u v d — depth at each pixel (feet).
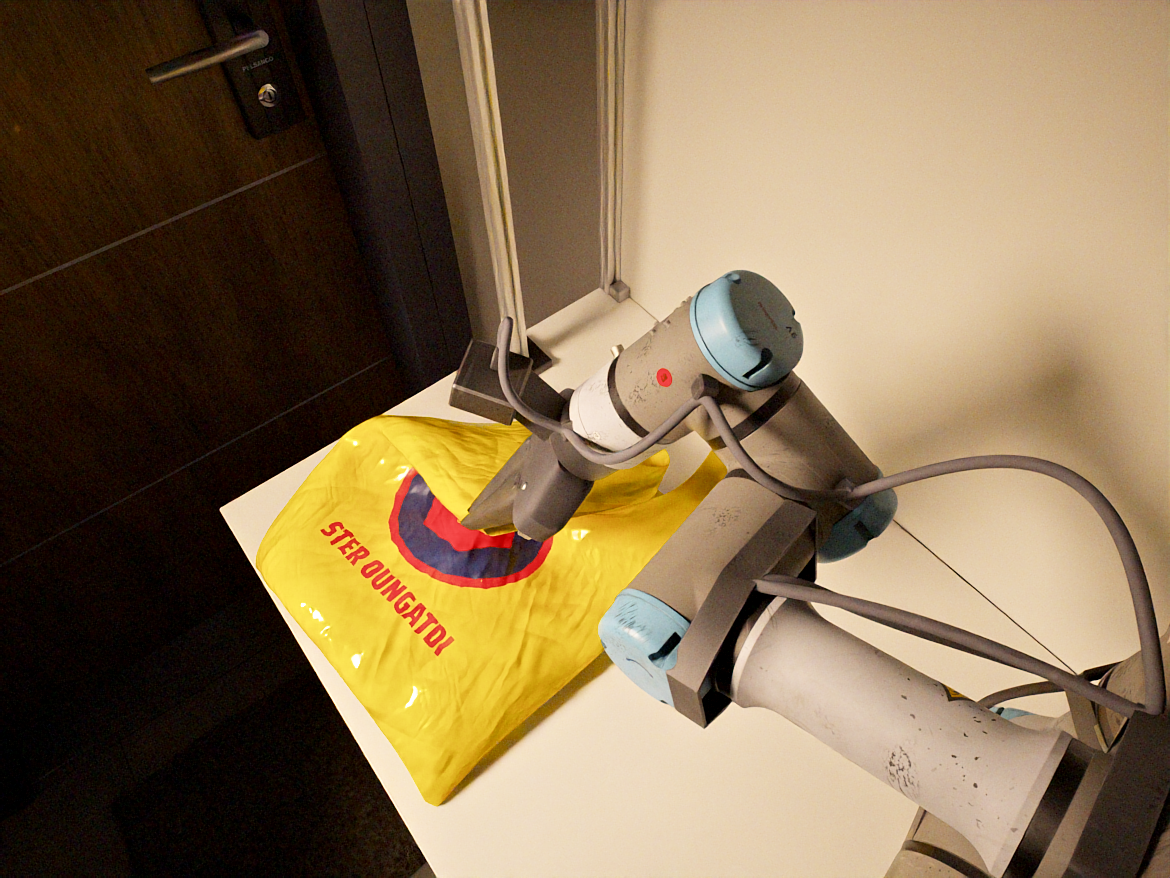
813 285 2.444
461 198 3.783
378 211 3.504
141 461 4.201
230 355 4.104
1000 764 1.028
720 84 2.321
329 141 3.552
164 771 4.801
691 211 2.743
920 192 1.966
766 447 1.409
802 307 2.538
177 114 3.199
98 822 4.675
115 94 3.023
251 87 3.224
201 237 3.595
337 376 4.653
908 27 1.772
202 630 5.312
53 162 3.046
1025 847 0.979
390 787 2.304
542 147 3.882
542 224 4.229
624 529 2.535
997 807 1.009
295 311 4.170
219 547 4.995
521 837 2.215
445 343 4.331
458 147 3.583
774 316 1.387
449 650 2.298
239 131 3.390
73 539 4.266
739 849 2.175
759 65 2.167
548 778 2.299
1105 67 1.504
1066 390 1.927
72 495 4.080
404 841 4.523
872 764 1.122
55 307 3.406
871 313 2.310
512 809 2.257
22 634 4.486
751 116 2.288
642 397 1.488
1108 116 1.542
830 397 2.660
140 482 4.287
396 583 2.386
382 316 4.487
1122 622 2.164
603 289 3.427
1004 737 1.053
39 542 4.147
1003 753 1.036
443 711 2.240
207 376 4.102
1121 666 1.249
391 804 4.638
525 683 2.321
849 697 1.134
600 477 1.739
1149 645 1.013
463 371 1.643
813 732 1.184
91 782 4.805
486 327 4.495
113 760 4.873
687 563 1.305
